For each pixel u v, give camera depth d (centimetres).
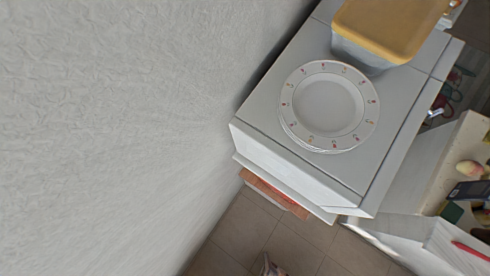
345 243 183.0
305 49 48.9
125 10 16.3
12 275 22.3
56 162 18.7
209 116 40.5
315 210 63.8
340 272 176.9
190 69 27.1
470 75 229.3
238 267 177.2
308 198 61.5
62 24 13.7
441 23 157.8
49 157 17.9
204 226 123.6
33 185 18.2
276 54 55.3
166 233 61.3
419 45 38.3
